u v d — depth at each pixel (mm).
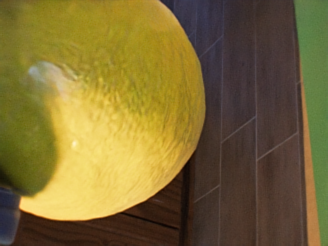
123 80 159
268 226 1995
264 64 2292
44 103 153
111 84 157
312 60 450
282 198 1977
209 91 2582
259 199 2078
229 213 2202
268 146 2123
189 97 175
